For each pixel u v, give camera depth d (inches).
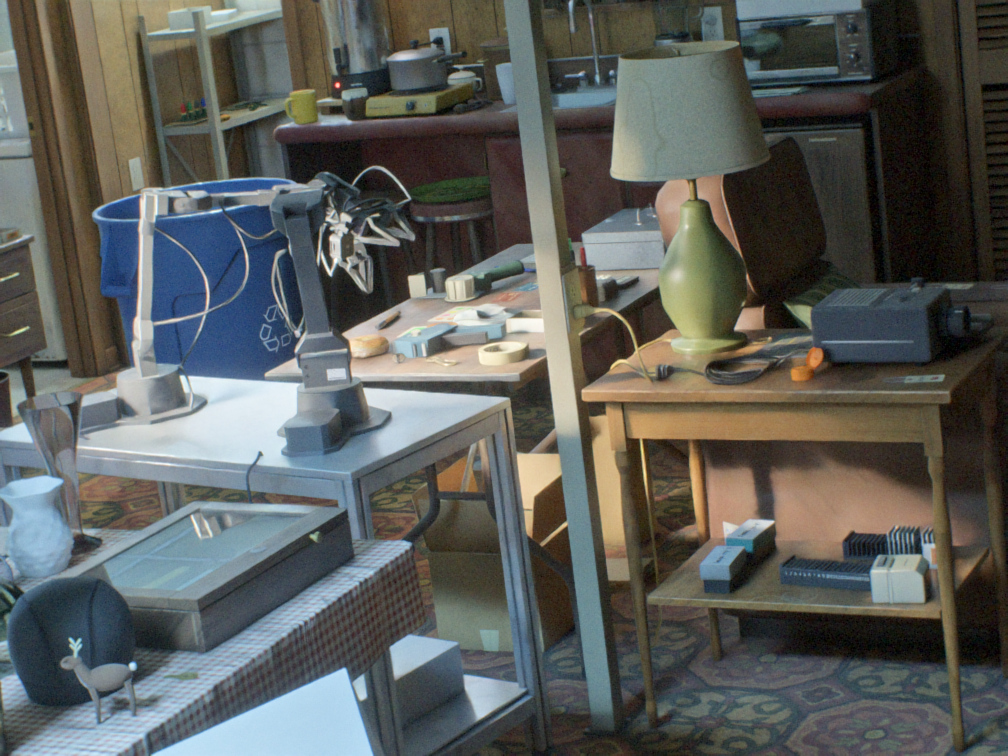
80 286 326.30
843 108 253.16
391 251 305.91
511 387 184.68
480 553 202.70
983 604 188.24
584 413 178.27
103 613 122.51
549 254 174.50
